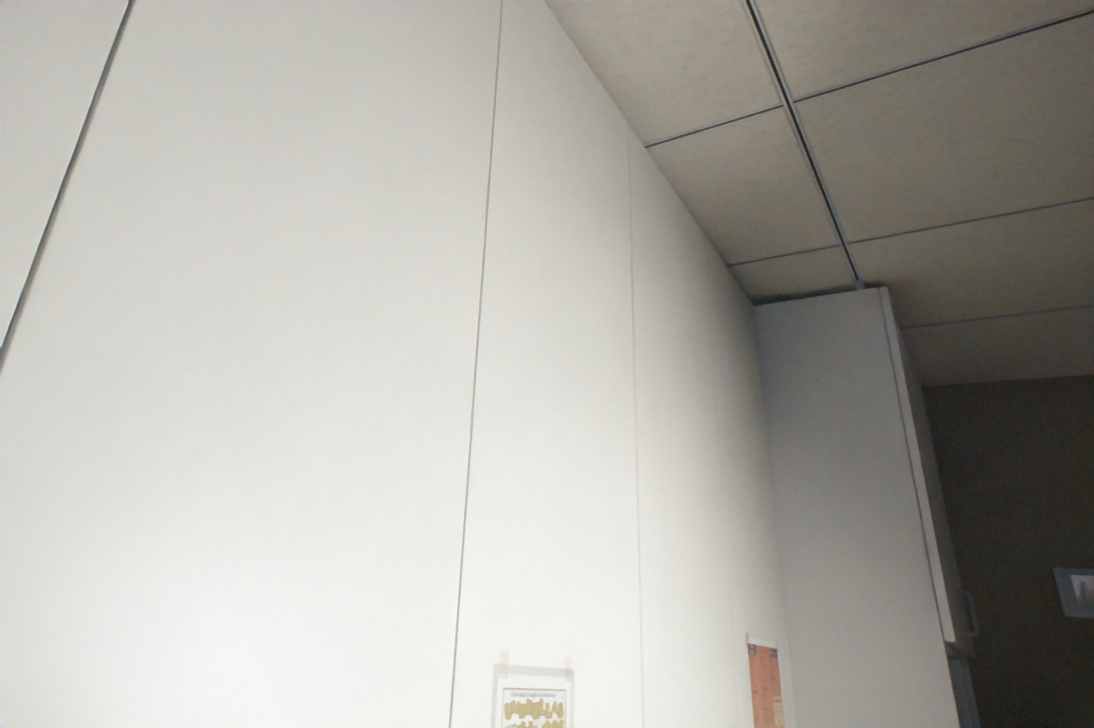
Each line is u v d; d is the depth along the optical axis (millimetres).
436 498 689
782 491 1818
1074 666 2042
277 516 529
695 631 1196
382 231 695
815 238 1734
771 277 1937
